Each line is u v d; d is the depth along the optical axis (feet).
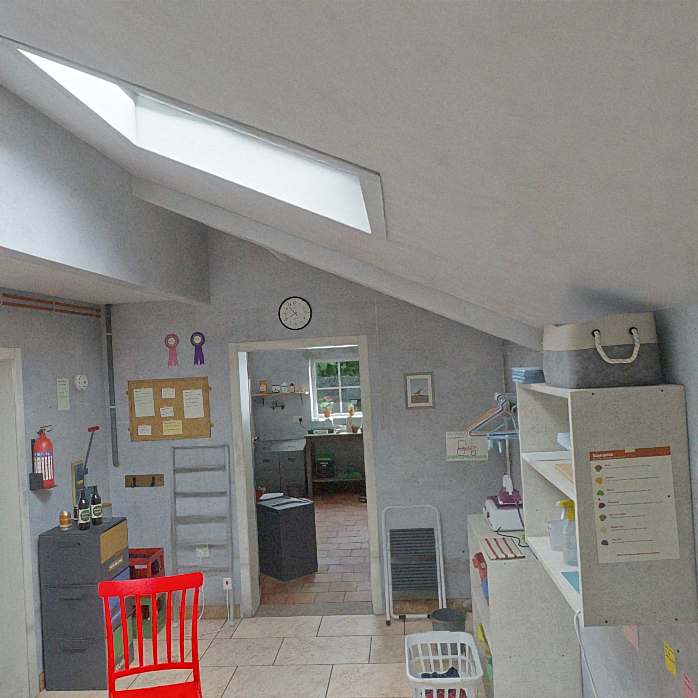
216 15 3.321
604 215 4.024
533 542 7.855
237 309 15.681
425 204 5.496
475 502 15.186
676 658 6.018
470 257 7.016
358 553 20.237
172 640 14.448
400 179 5.031
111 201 10.467
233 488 15.629
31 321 12.900
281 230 11.079
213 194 9.930
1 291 11.961
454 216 5.516
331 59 3.305
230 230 11.196
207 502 15.676
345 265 11.033
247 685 12.214
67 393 14.117
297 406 31.082
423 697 10.443
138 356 15.856
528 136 3.308
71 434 14.198
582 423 5.579
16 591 12.094
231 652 13.677
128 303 15.894
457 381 15.253
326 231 9.213
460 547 15.198
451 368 15.271
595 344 5.763
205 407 15.665
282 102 4.295
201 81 4.516
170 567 15.731
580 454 5.576
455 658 12.835
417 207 5.712
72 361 14.430
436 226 6.164
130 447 15.845
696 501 5.428
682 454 5.510
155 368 15.820
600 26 2.183
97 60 4.995
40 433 12.641
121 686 12.434
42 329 13.286
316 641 13.991
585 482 5.570
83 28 4.357
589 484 5.567
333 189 7.900
